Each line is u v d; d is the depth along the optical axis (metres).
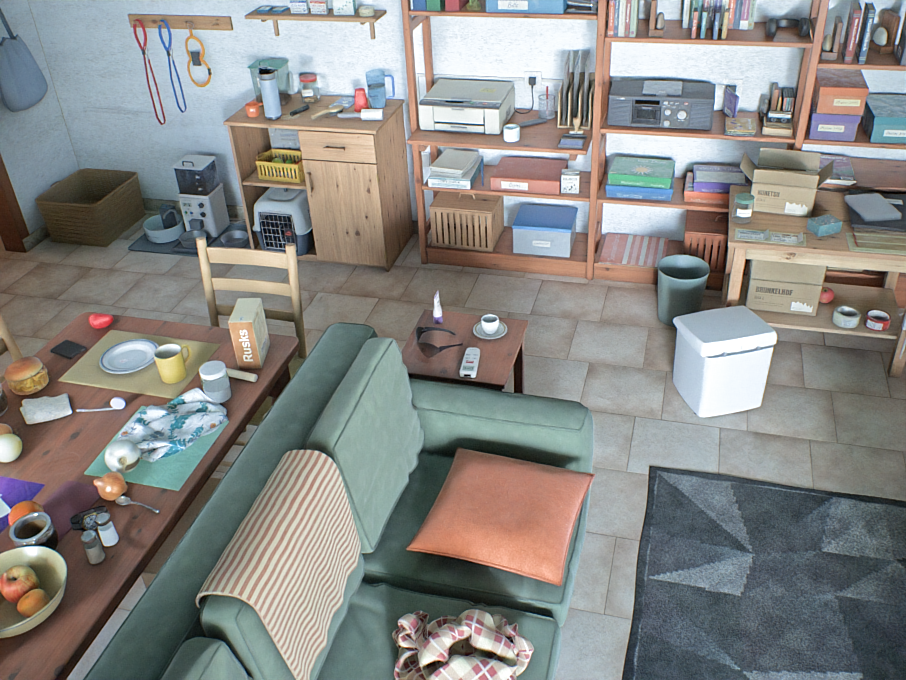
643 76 4.131
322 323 4.208
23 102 4.669
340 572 2.102
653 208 4.486
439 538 2.342
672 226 4.513
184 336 2.804
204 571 1.935
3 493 2.235
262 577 1.812
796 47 3.577
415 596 2.298
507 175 4.281
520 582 2.314
